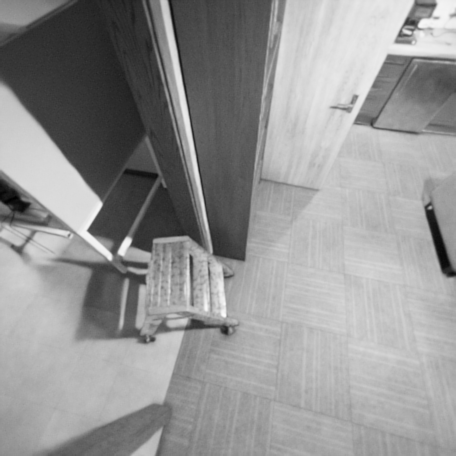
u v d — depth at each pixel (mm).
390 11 1300
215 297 1674
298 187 2595
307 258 2146
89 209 1445
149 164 2481
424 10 2214
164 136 894
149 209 2426
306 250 2189
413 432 1515
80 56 1192
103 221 2345
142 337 1789
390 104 2833
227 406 1571
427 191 2575
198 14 664
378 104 2907
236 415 1547
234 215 1511
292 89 1760
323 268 2095
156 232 2282
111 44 1378
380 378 1662
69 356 1721
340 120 1867
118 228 2303
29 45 961
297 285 2012
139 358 1715
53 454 699
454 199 2020
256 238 2254
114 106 1493
